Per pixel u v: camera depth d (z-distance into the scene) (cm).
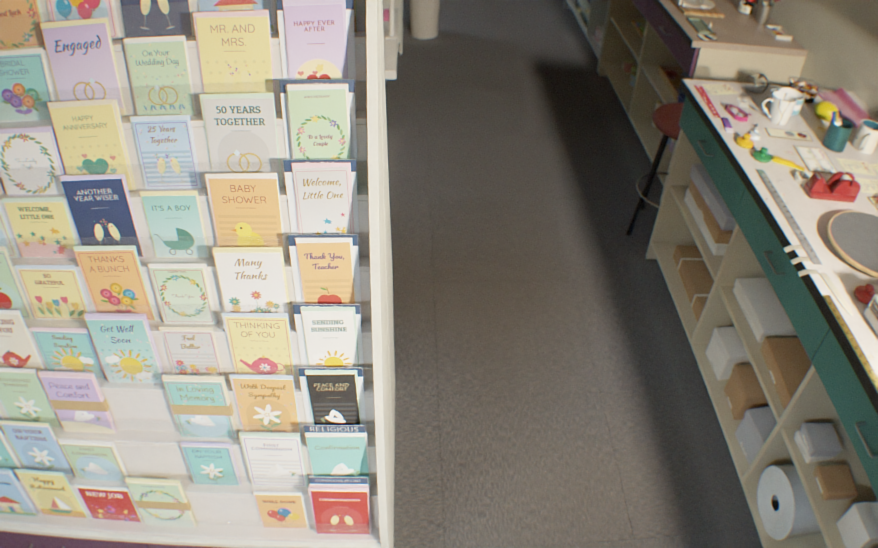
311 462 148.3
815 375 174.2
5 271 126.8
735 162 210.4
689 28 297.9
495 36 501.9
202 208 124.8
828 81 274.9
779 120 228.0
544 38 503.1
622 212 338.6
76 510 153.9
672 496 218.8
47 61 112.4
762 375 205.4
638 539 206.9
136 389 138.6
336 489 147.4
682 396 251.4
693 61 294.3
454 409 245.0
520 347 268.7
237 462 148.6
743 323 222.8
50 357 136.6
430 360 262.3
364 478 147.5
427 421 240.7
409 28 508.5
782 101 222.6
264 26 111.5
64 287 129.8
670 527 210.0
